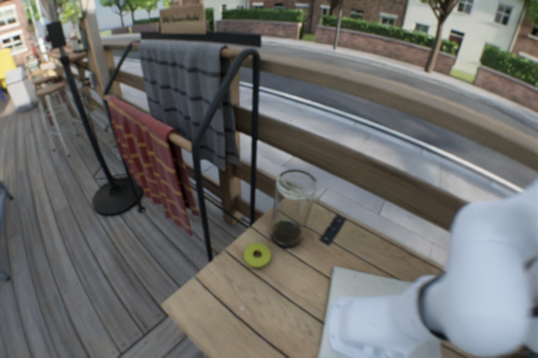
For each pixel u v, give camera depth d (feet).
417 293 0.990
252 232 2.272
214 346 1.406
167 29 2.704
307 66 1.985
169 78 2.873
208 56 2.158
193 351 2.764
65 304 3.002
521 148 1.030
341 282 1.805
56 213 4.621
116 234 4.341
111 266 3.745
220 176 3.992
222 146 2.772
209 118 1.933
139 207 4.843
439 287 0.793
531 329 0.652
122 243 4.181
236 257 2.037
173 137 2.136
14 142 7.454
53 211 4.667
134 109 2.625
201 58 2.247
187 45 2.319
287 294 1.759
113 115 3.074
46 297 3.014
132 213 4.840
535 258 1.246
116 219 4.662
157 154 2.521
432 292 0.832
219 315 1.600
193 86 2.539
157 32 2.923
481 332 0.484
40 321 2.655
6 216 4.314
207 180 4.659
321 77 1.868
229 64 2.234
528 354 0.968
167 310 1.596
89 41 4.141
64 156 6.604
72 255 3.801
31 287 3.084
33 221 4.330
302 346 1.418
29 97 10.334
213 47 2.085
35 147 7.089
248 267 1.961
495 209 0.703
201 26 2.299
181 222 3.273
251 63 2.280
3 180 5.433
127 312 3.112
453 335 0.580
